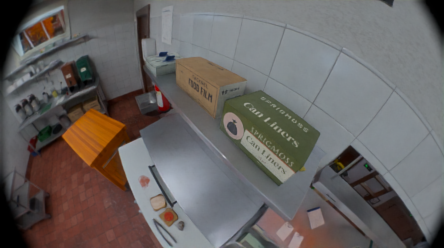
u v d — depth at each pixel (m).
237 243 0.677
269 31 0.383
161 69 0.650
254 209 0.765
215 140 0.407
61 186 0.927
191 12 0.603
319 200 0.802
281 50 0.390
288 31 0.337
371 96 0.229
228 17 0.465
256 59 0.479
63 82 1.270
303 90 0.398
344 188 0.448
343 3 0.167
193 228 0.707
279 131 0.313
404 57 0.104
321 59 0.307
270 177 0.339
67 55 1.081
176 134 1.114
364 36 0.176
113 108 2.529
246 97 0.402
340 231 0.595
